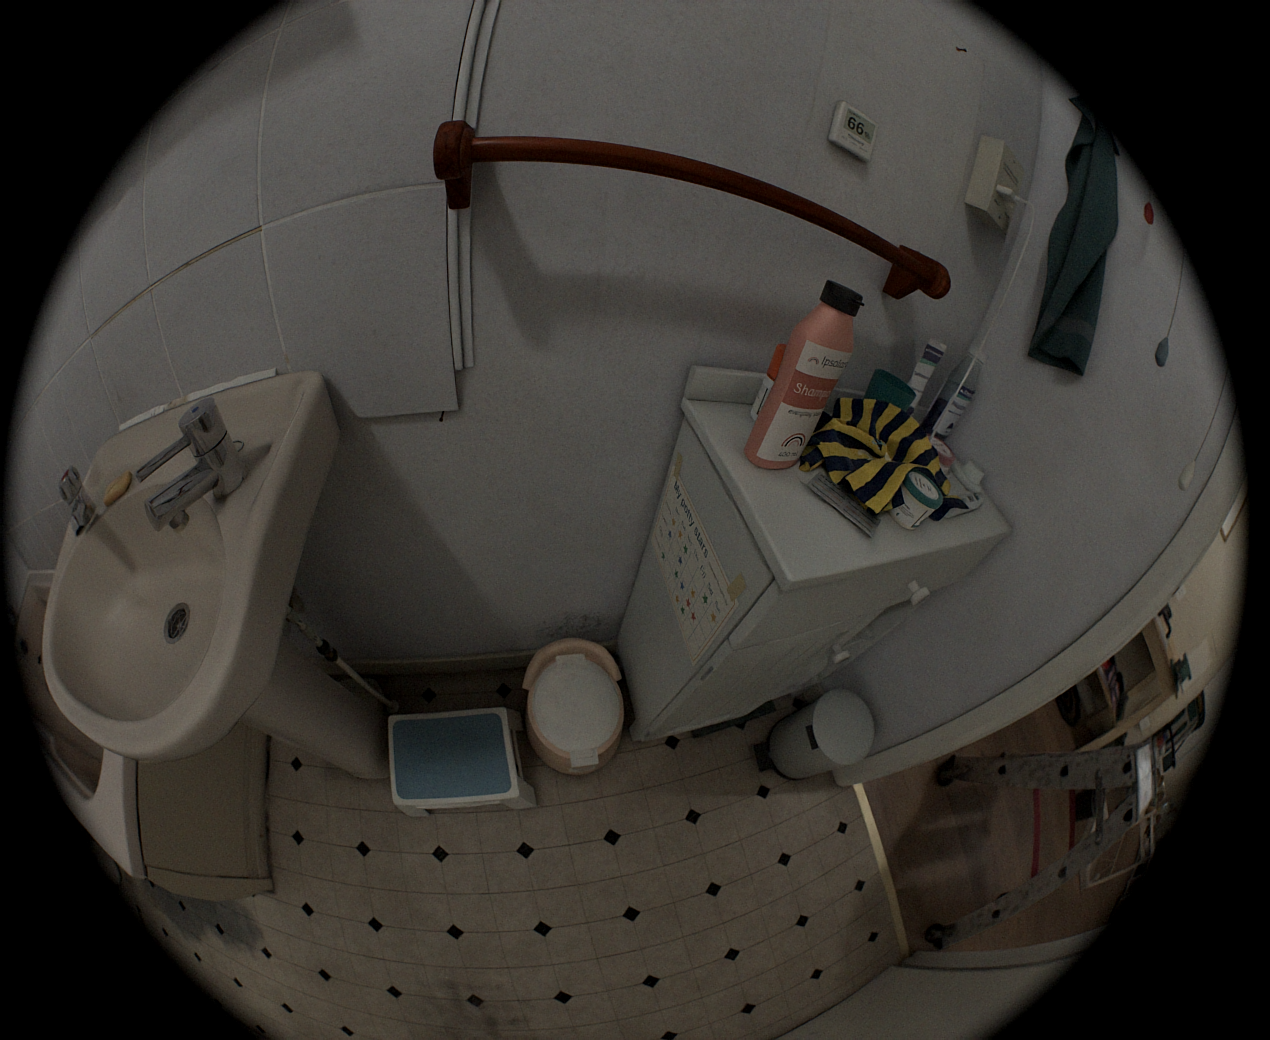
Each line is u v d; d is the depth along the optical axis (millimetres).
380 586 637
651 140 241
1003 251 321
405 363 354
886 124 204
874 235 267
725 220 317
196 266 154
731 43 150
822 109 205
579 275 342
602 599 840
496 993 390
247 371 277
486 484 525
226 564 195
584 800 796
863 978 393
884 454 445
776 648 465
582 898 621
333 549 536
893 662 746
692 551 510
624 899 631
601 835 741
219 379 263
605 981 462
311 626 685
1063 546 347
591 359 421
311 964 252
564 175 258
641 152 201
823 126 223
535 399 444
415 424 423
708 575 468
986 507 472
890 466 381
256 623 190
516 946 502
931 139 203
